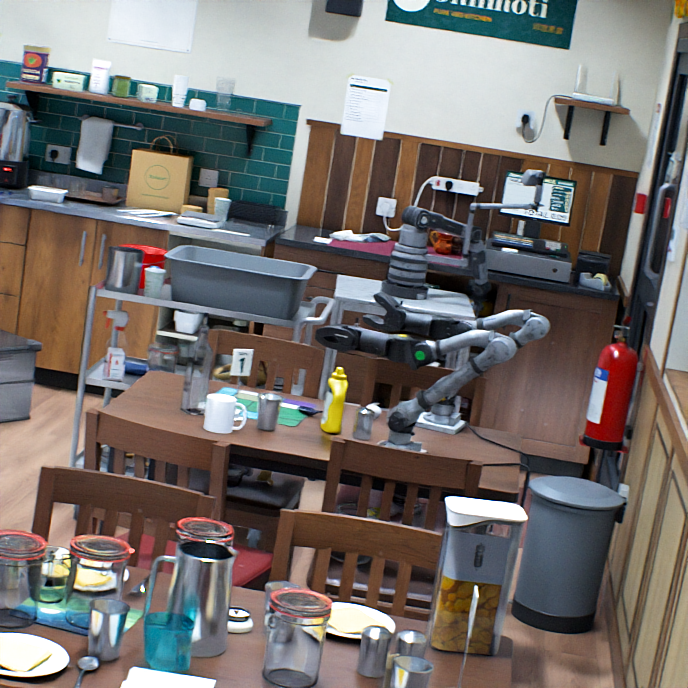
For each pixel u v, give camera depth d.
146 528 4.042
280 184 7.925
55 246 7.510
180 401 4.764
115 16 7.861
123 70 7.912
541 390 7.368
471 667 3.060
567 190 7.514
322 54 7.783
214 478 3.942
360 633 3.133
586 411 7.354
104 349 7.577
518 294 7.290
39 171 8.022
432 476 4.112
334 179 7.888
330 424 4.649
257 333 7.636
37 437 6.817
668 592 4.283
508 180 7.538
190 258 6.014
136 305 7.517
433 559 3.457
